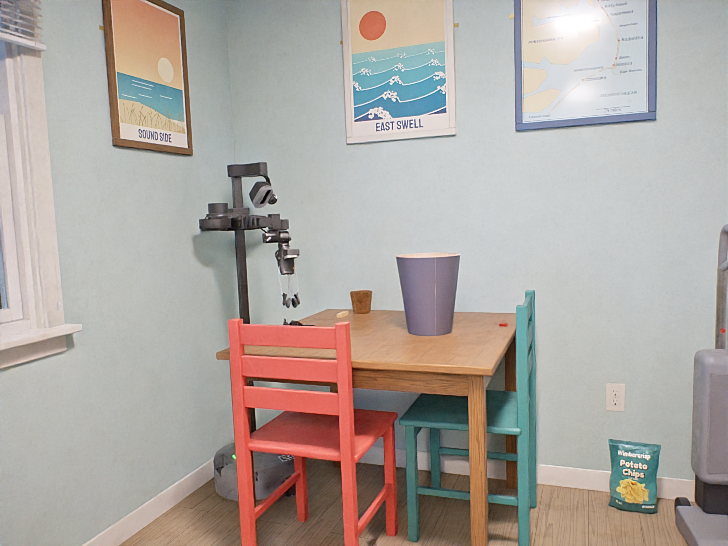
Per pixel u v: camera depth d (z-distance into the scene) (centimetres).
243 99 284.9
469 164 250.1
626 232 231.4
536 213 242.6
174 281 248.1
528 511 196.6
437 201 256.7
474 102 246.7
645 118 222.9
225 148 283.1
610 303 236.2
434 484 245.6
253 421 269.5
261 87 280.8
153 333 236.0
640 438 237.5
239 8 280.5
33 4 182.6
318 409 178.4
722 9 212.1
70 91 197.9
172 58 244.8
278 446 187.2
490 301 253.1
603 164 231.7
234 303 290.3
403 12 251.9
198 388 263.3
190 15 257.9
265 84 279.9
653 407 234.6
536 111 237.2
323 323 240.4
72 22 198.5
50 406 190.5
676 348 229.4
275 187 283.8
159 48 237.3
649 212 227.7
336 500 245.4
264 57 278.6
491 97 244.0
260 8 276.7
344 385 173.5
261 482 242.7
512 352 242.7
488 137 246.2
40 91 185.1
